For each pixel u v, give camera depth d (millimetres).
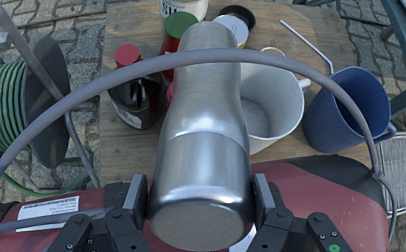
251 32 686
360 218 247
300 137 628
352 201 252
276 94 550
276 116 581
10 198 1065
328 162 285
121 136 605
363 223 246
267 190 159
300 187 259
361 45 1361
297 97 483
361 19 1394
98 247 136
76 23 1286
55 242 117
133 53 406
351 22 1397
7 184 1079
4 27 387
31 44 1246
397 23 538
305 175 268
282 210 137
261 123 626
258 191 158
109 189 254
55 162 709
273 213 138
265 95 583
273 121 598
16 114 586
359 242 241
